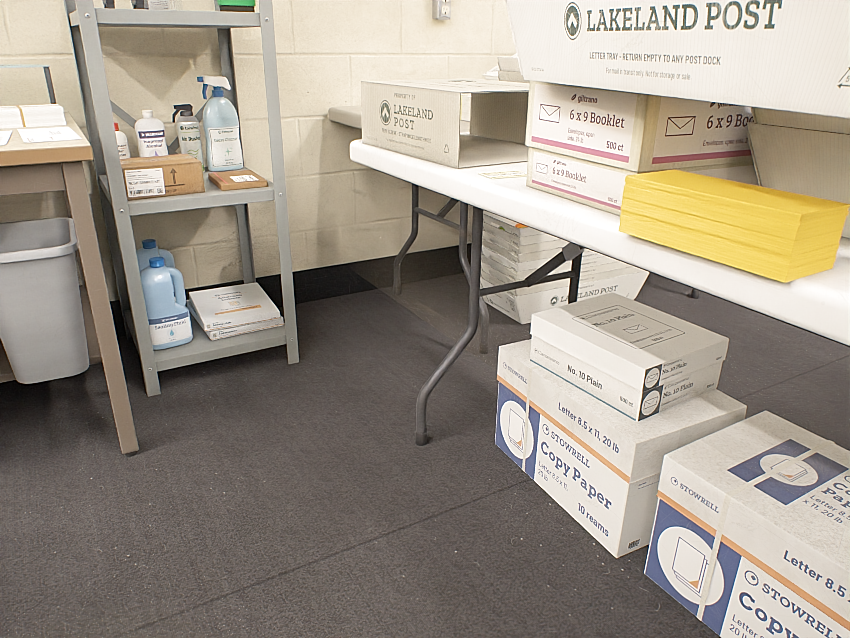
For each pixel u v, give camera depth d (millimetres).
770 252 639
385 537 1323
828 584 911
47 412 1747
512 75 1502
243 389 1876
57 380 1911
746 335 2266
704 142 854
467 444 1633
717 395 1325
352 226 2498
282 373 1969
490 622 1131
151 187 1680
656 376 1203
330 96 2276
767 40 522
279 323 2042
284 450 1599
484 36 2496
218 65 2058
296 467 1536
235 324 1966
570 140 922
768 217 633
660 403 1247
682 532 1133
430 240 2703
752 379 1967
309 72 2210
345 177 2412
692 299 2581
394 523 1362
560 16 788
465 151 1350
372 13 2247
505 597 1182
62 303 1403
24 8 1760
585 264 2357
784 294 644
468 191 1098
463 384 1919
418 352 2113
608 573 1239
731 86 568
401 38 2331
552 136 956
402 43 2340
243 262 2306
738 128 874
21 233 1540
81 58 1848
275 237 2357
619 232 821
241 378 1937
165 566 1241
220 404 1797
